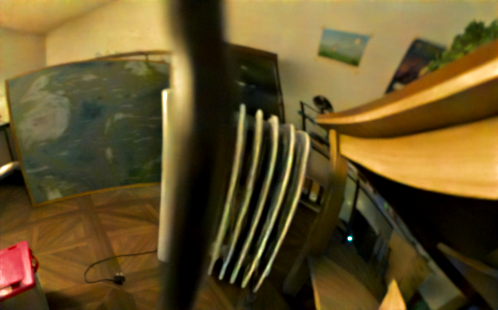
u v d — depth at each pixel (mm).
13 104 647
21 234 1041
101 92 748
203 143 67
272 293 674
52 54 798
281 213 407
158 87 750
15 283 482
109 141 1043
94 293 722
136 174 1271
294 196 320
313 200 1035
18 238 1016
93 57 920
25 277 489
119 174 1246
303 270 554
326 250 869
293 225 1027
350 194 774
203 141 67
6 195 1590
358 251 864
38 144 938
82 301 703
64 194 1264
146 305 675
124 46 669
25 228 1081
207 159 73
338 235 1037
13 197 1506
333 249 886
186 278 135
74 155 1066
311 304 627
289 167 266
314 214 1223
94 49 756
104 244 902
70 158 1075
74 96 735
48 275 800
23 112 725
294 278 599
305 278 567
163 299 168
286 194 389
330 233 394
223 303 660
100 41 577
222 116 54
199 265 126
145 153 1155
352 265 792
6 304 485
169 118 331
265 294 673
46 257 877
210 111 53
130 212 1087
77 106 801
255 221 416
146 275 761
